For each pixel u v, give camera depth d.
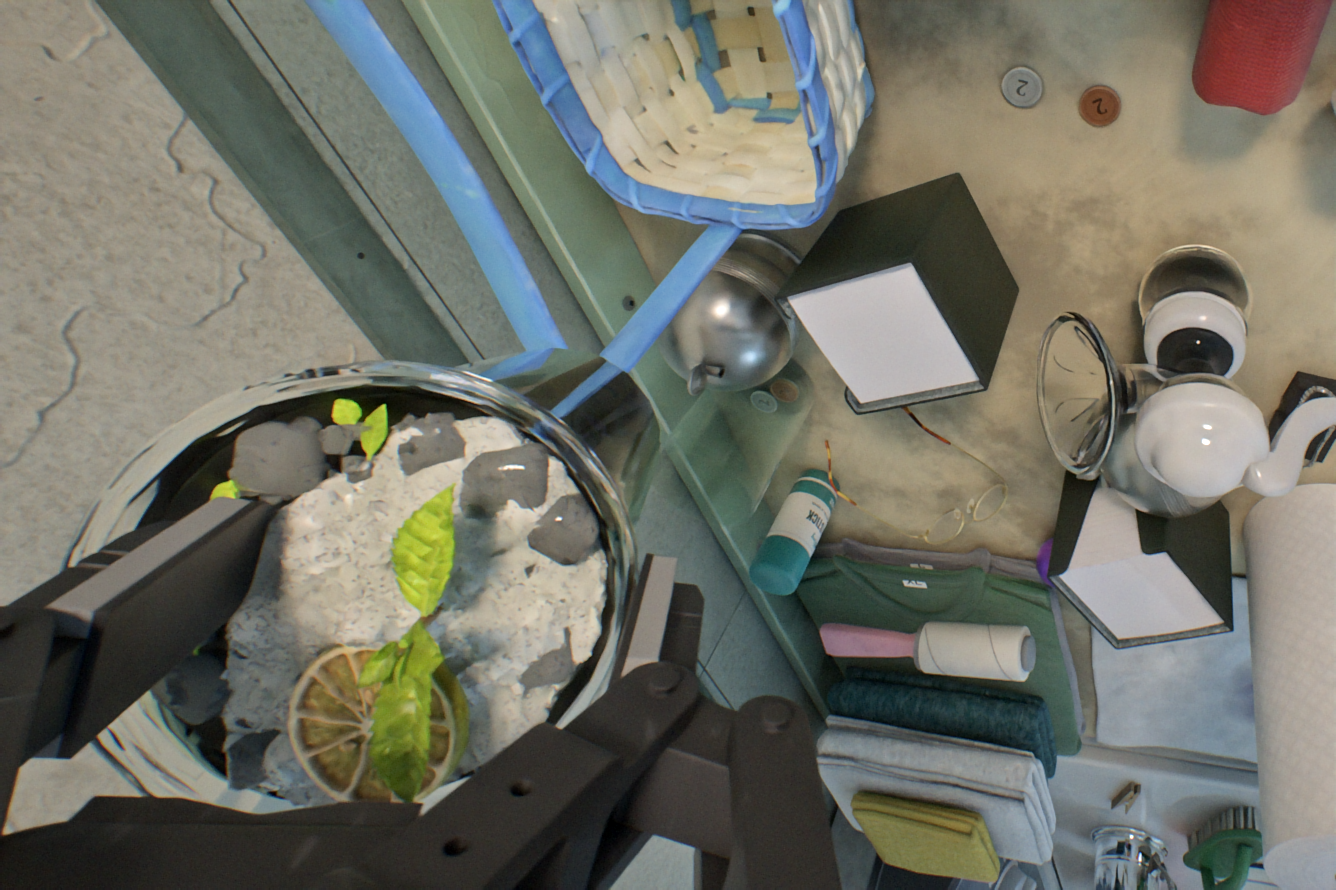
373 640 0.133
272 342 0.365
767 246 0.540
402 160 0.426
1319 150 0.421
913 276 0.412
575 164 0.522
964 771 0.703
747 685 0.738
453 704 0.137
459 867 0.078
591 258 0.534
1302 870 0.427
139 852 0.076
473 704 0.148
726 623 0.707
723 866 0.114
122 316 0.315
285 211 0.367
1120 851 0.963
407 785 0.129
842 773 0.728
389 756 0.129
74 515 0.300
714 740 0.118
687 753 0.114
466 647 0.144
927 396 0.463
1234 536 0.624
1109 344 0.534
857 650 0.734
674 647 0.136
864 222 0.476
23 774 0.286
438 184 0.259
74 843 0.075
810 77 0.326
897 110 0.463
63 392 0.298
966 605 0.720
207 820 0.082
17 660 0.090
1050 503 0.651
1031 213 0.485
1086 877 1.117
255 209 0.359
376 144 0.412
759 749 0.113
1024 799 0.690
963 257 0.455
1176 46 0.405
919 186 0.487
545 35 0.366
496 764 0.091
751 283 0.493
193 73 0.333
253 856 0.079
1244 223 0.457
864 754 0.731
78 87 0.303
